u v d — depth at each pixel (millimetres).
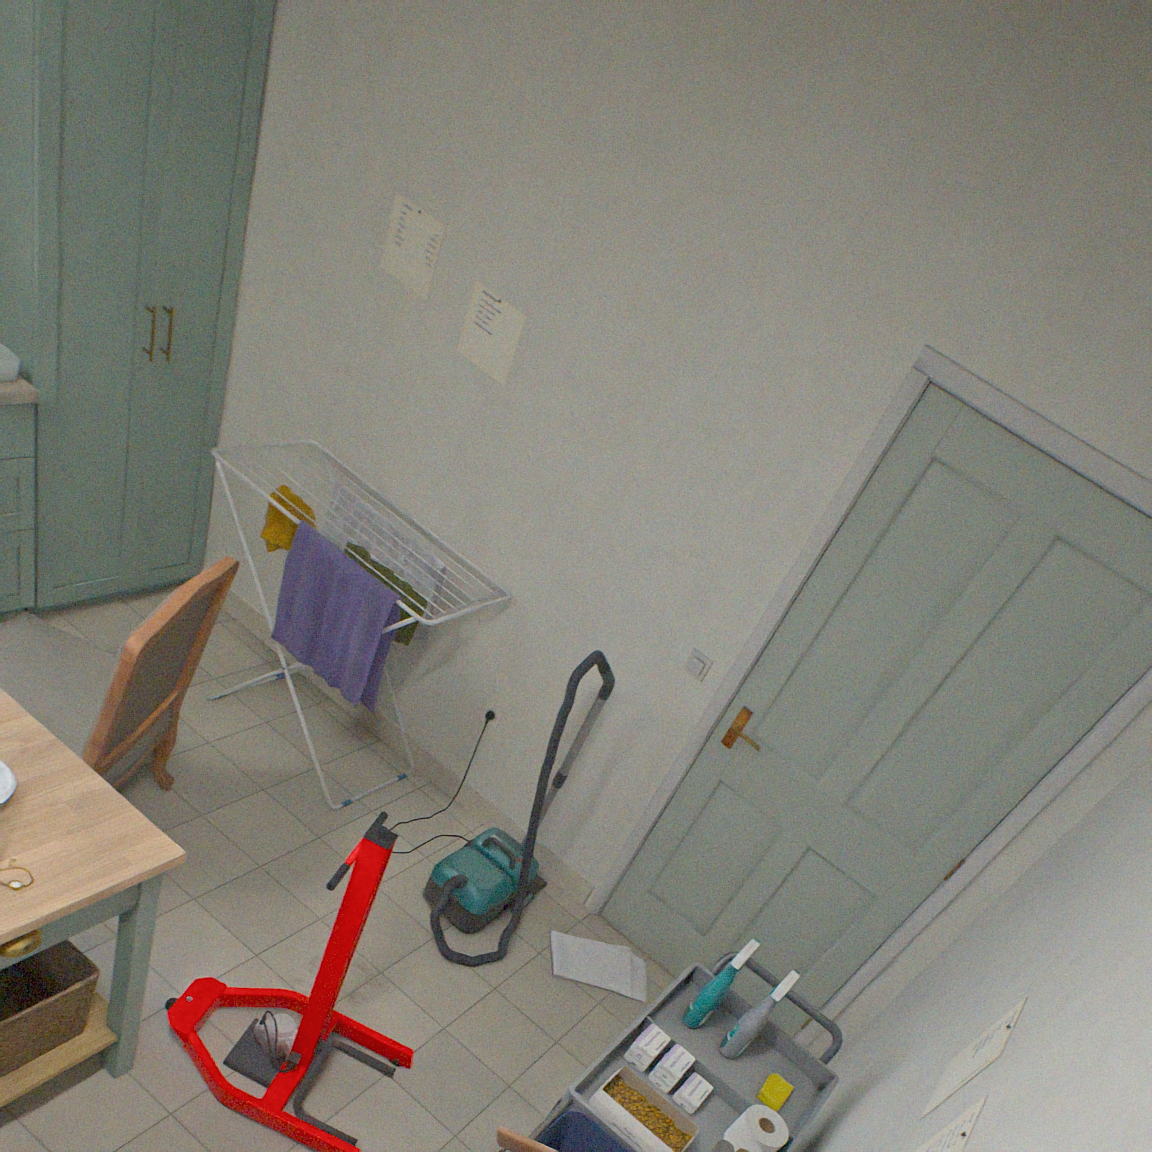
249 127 3330
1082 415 2481
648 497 3162
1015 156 2348
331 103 3193
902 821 3170
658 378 2991
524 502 3411
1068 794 2866
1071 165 2303
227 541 4284
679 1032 2490
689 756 3469
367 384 3557
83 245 3169
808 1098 2506
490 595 3570
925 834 3153
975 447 2630
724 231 2735
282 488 3431
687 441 3022
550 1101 3327
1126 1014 1262
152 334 3480
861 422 2746
